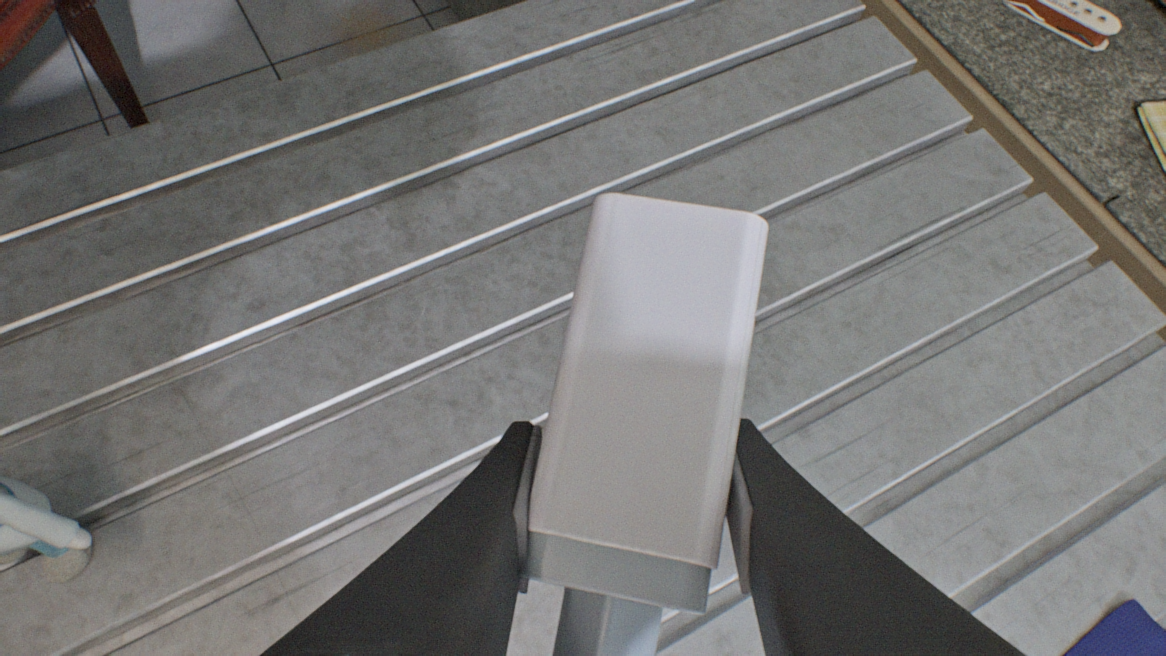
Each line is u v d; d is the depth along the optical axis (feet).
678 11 1.800
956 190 1.597
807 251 1.505
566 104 1.628
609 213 0.391
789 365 1.394
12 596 1.142
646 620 0.365
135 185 1.469
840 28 1.787
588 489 0.353
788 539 0.311
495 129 1.586
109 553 1.177
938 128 1.668
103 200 1.450
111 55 4.239
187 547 1.189
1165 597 1.255
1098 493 1.326
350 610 0.279
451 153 1.552
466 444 1.290
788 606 0.279
